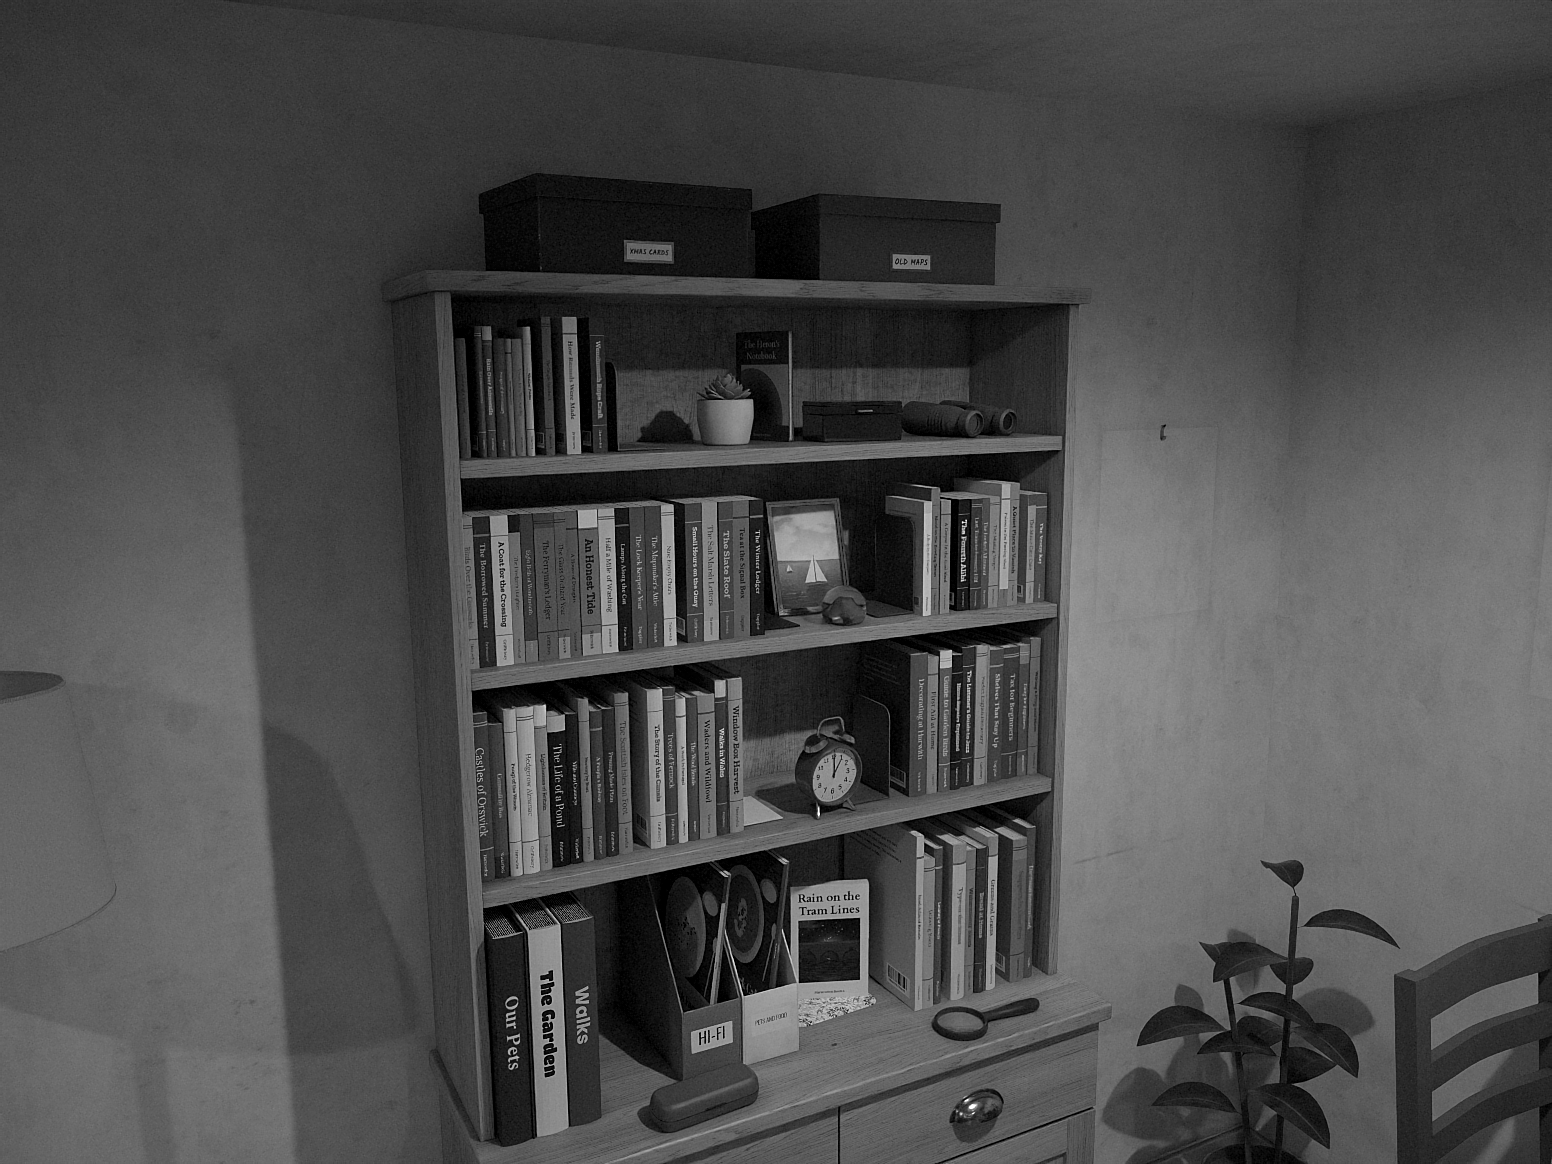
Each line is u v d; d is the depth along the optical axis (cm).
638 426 190.3
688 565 173.3
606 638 169.1
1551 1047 199.9
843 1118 182.6
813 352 202.5
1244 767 270.2
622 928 199.5
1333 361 249.8
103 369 158.6
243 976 178.1
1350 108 231.4
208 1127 179.0
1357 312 244.0
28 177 151.8
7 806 133.2
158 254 159.5
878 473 211.8
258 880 177.1
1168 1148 277.5
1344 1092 263.1
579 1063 170.1
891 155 207.0
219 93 160.0
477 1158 165.0
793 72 196.5
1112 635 246.3
